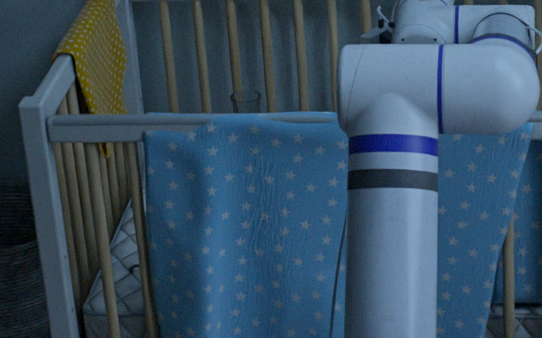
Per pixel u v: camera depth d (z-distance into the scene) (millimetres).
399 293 2207
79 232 3185
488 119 2256
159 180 2908
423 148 2259
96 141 2897
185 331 2993
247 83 3685
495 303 3012
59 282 3018
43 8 3658
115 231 3525
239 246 2961
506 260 2918
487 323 3017
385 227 2225
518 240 2934
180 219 2926
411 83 2257
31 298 3562
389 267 2213
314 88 3674
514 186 2845
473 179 2851
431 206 2258
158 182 2910
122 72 3421
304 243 2932
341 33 3611
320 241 2929
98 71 3271
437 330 2989
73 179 3139
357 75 2271
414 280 2217
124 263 3248
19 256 3512
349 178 2282
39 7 3658
